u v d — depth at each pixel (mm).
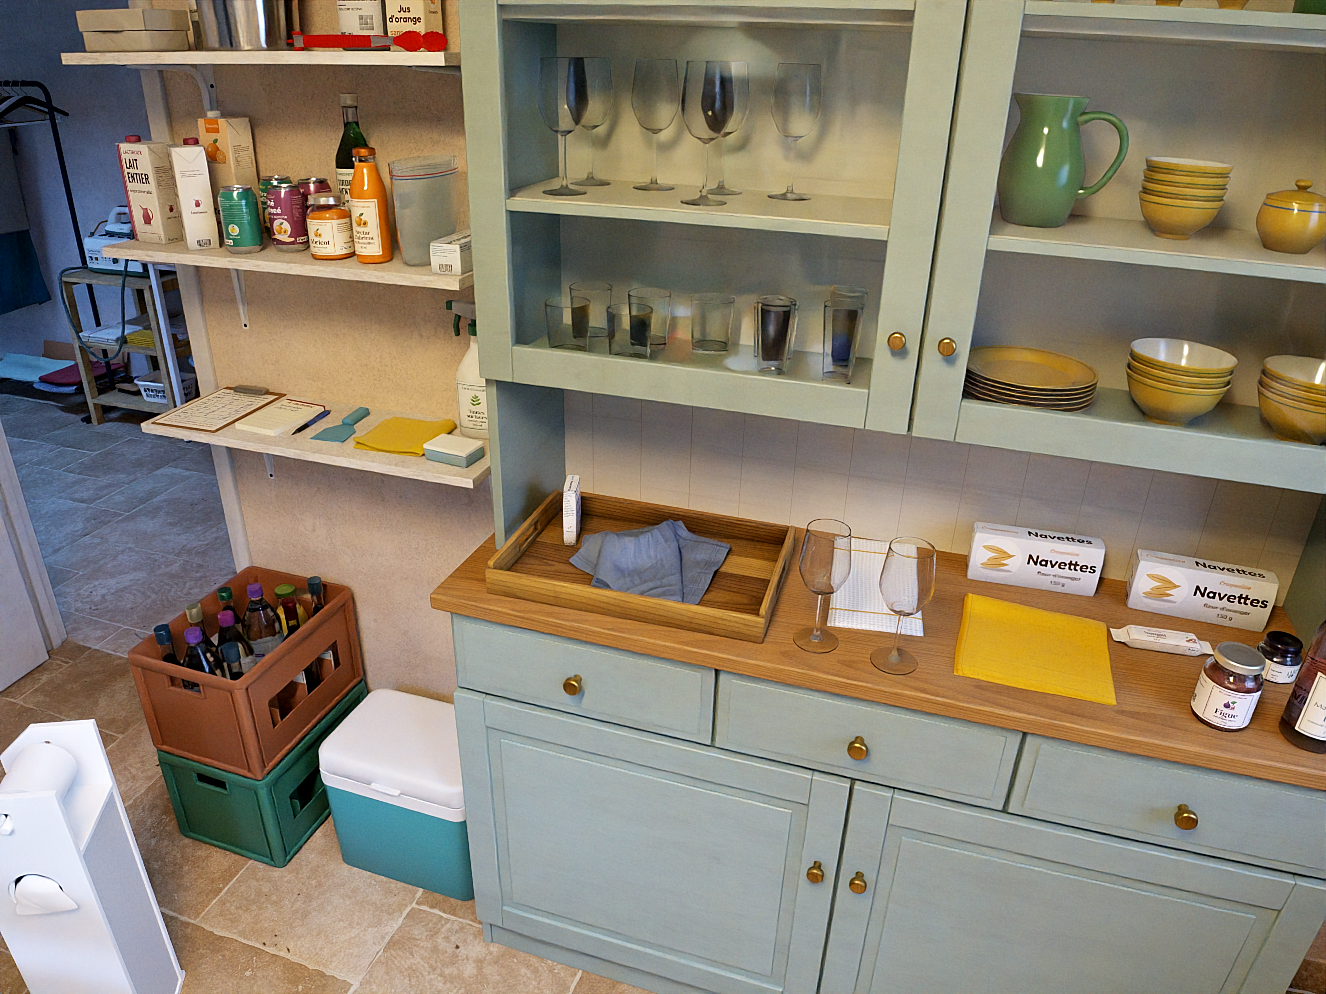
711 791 1518
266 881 2038
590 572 1552
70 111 4271
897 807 1407
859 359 1562
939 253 1184
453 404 1892
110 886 1526
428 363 1869
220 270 1933
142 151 1641
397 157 1701
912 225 1180
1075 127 1200
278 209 1615
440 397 1895
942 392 1258
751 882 1575
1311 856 1226
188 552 3352
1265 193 1287
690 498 1792
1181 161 1232
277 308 1928
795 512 1734
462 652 1558
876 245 1488
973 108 1101
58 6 4051
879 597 1522
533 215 1532
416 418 1904
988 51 1071
